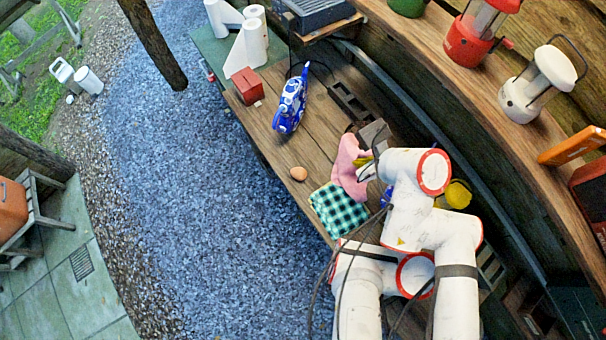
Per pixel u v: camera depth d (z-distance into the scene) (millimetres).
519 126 398
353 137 781
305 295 1418
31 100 1968
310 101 945
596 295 284
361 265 509
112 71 2060
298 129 901
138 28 1285
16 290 1222
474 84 430
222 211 1599
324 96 954
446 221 405
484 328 1240
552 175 361
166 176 1677
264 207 1617
